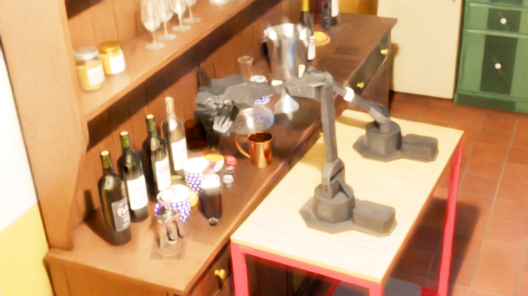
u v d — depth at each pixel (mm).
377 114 2464
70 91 1823
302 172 2445
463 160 4266
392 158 2490
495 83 4742
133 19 2342
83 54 1956
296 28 3183
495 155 4305
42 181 2027
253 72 3245
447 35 4701
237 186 2410
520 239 3580
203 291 2135
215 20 2492
